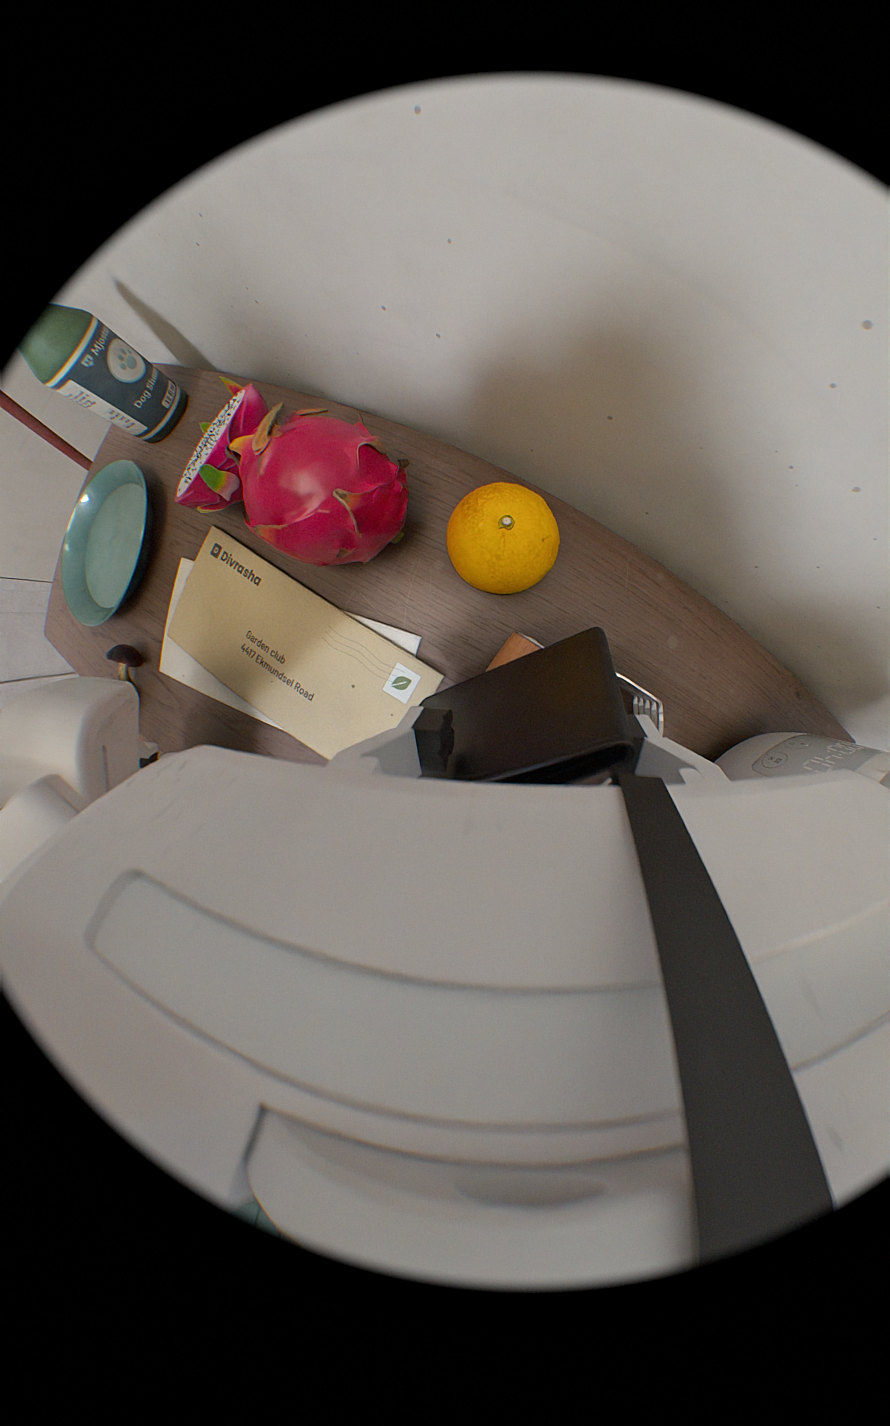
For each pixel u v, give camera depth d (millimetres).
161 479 149
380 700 205
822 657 225
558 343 96
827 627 184
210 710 189
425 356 125
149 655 170
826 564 134
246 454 108
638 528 223
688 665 245
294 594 185
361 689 202
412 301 86
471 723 124
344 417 176
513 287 72
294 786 52
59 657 419
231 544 170
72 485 262
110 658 135
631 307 67
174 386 118
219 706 190
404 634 205
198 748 57
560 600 222
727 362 71
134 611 161
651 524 209
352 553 152
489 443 198
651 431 126
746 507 139
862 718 269
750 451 104
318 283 73
